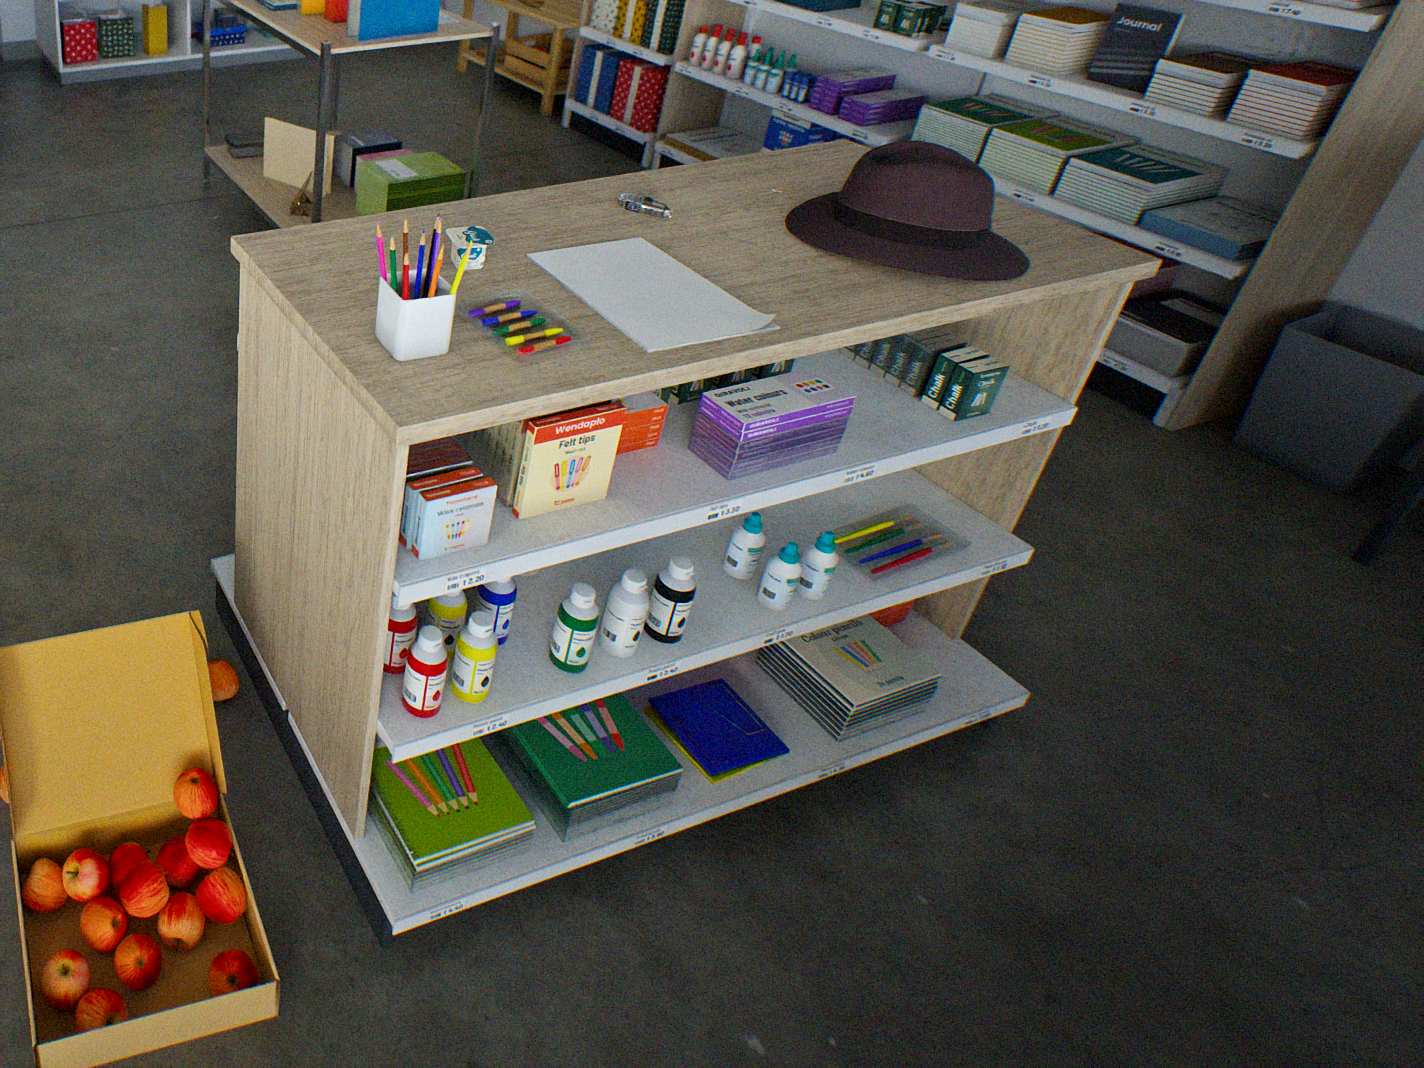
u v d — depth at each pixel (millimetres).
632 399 1608
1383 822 1769
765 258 1611
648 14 4293
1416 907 1643
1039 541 2386
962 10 3083
